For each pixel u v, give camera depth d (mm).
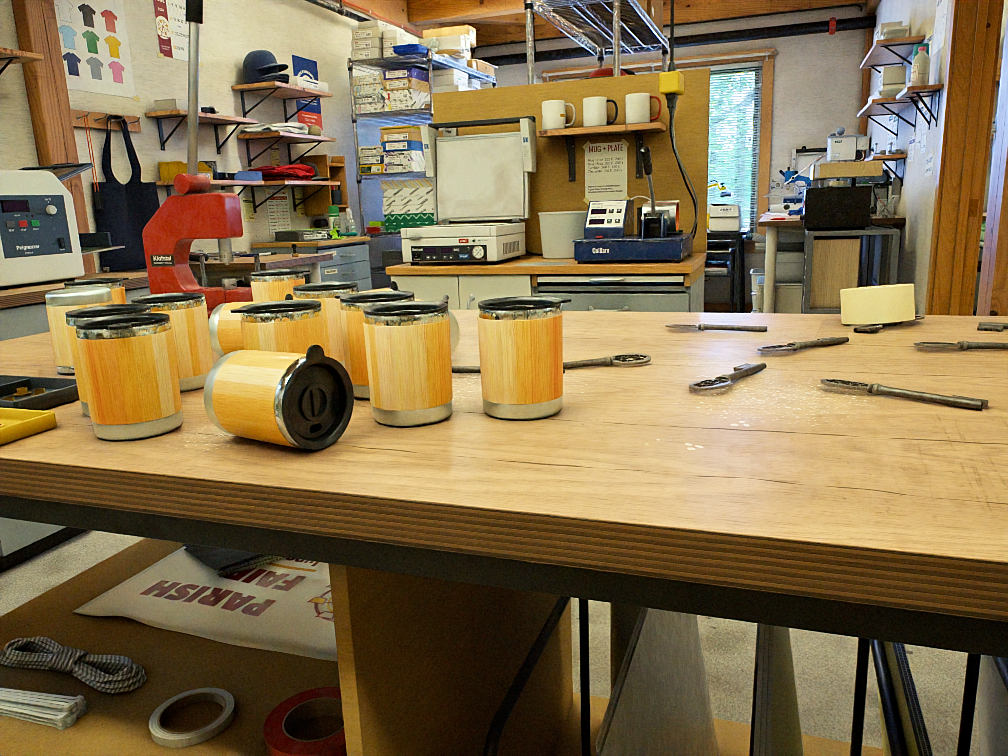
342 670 692
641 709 862
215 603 1246
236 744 917
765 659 836
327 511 557
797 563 450
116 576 1357
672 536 472
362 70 5541
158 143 3766
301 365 618
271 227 4623
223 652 1110
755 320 1215
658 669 964
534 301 748
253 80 4216
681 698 1076
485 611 1000
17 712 981
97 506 635
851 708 1631
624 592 545
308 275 4347
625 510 498
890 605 437
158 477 605
